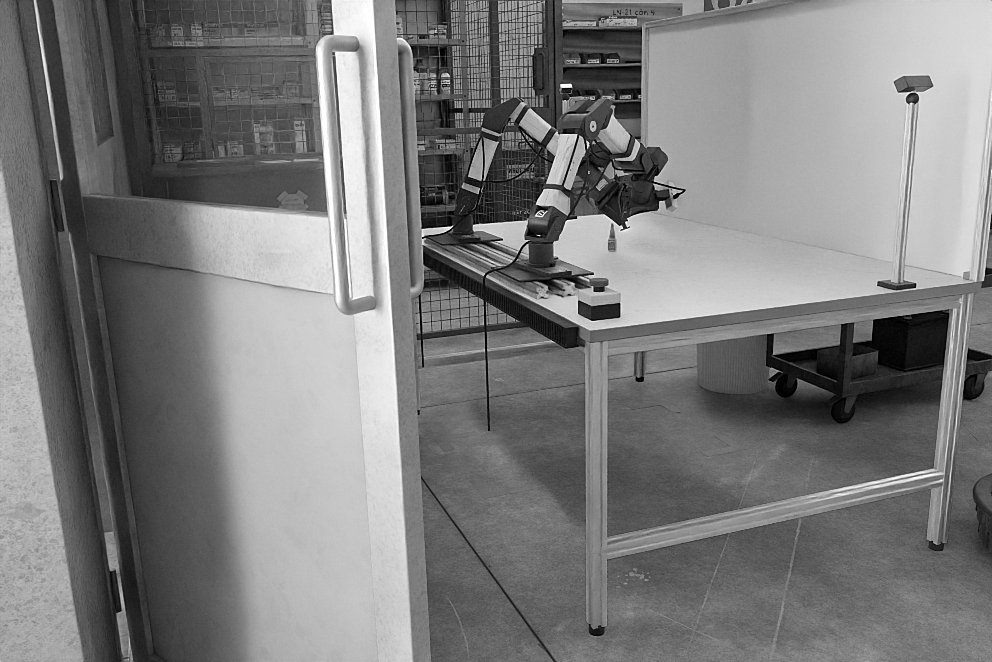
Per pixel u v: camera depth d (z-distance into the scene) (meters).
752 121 2.834
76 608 1.274
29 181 1.321
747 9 2.763
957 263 2.148
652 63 3.366
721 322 1.862
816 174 2.581
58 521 1.233
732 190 2.977
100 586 1.575
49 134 2.236
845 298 1.961
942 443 2.207
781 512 2.050
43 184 1.470
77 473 1.456
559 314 1.898
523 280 2.091
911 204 2.261
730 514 2.027
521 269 2.219
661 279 2.224
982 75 2.024
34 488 1.212
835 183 2.511
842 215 2.499
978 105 2.043
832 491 2.123
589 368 1.815
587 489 1.884
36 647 1.262
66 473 1.335
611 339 1.780
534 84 4.282
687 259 2.482
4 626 1.240
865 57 2.352
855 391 3.074
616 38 6.154
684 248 2.661
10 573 1.227
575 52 6.073
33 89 1.457
